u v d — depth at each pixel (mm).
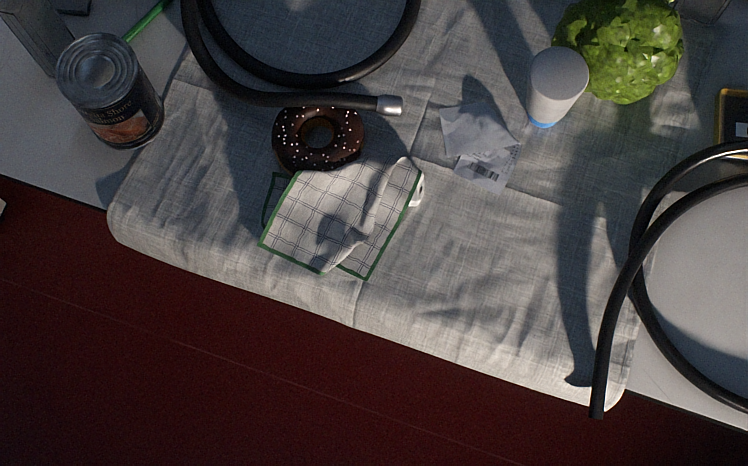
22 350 1763
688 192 1035
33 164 1061
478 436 1701
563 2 1101
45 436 1719
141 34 1103
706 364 983
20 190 1851
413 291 1010
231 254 1027
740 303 1000
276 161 1055
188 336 1763
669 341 976
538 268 1014
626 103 1041
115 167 1058
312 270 1015
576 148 1051
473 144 1054
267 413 1721
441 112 1066
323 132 1063
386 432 1707
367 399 1724
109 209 1041
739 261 1012
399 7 1104
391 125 1064
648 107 1062
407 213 1035
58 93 1085
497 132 1046
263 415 1720
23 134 1072
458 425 1707
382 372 1737
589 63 983
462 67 1081
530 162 1048
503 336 994
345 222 1020
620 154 1048
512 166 1046
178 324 1770
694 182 1038
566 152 1050
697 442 1690
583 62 959
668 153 1047
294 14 1105
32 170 1059
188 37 1072
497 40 1090
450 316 1001
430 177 1045
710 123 1057
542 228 1026
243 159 1056
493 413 1712
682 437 1693
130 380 1743
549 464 1685
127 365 1751
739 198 1032
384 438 1704
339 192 1024
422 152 1053
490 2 1103
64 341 1766
